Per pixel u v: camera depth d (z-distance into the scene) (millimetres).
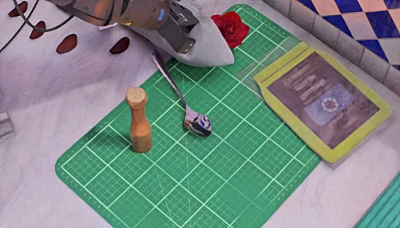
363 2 1025
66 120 1082
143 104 937
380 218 975
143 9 910
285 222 993
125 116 1083
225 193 1014
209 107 1093
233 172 1033
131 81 1121
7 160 1044
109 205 1003
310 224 991
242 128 1073
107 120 1079
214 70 1130
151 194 1013
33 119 1083
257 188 1019
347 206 1006
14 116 1086
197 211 999
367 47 1089
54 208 1003
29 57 1147
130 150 1052
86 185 1020
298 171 1034
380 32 1042
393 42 1034
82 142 1058
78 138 1065
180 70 1130
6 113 1053
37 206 1004
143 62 1141
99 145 1056
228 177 1028
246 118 1082
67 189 1019
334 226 989
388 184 1025
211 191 1016
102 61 1142
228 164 1040
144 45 1160
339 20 1095
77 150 1051
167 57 1147
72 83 1119
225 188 1019
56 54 1150
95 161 1041
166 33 958
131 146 1055
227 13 1157
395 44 1034
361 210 1003
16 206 1004
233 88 1112
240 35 1146
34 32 1167
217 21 1136
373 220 975
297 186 1021
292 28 1181
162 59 1140
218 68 1132
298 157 1046
